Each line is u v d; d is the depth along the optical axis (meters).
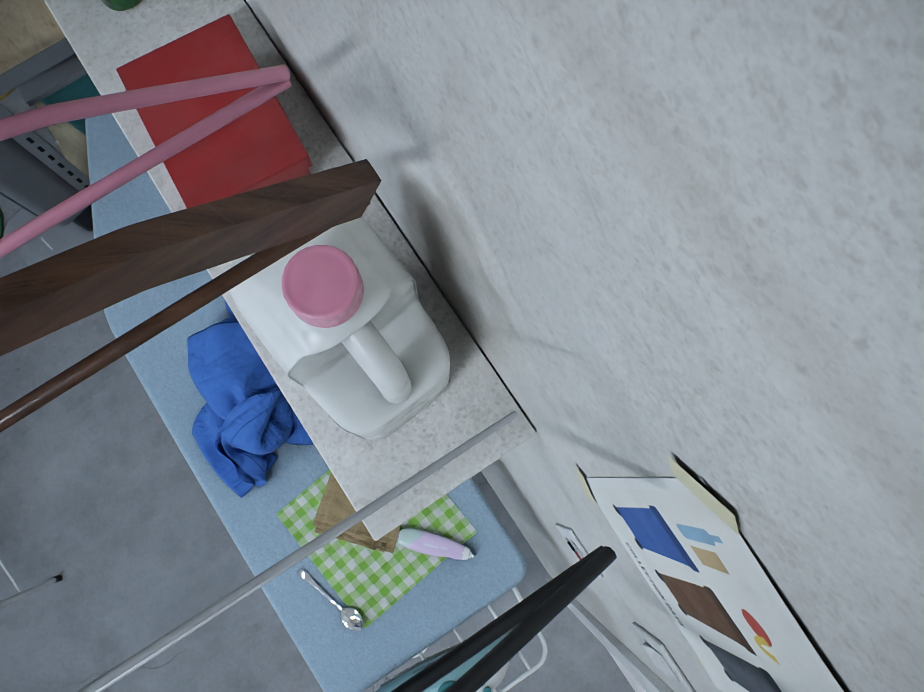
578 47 0.191
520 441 0.644
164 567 1.934
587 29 0.181
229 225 0.295
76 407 2.009
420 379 0.537
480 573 1.103
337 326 0.433
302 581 1.096
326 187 0.327
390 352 0.453
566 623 1.929
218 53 0.640
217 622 1.911
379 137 0.513
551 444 0.621
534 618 0.293
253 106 0.371
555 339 0.397
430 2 0.268
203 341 1.050
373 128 0.513
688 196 0.185
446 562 1.105
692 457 0.303
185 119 0.627
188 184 0.616
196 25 0.714
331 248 0.412
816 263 0.154
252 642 1.903
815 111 0.128
